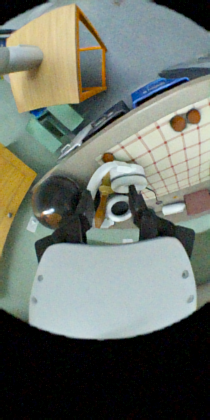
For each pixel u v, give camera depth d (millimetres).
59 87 253
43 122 957
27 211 582
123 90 778
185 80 257
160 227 63
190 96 103
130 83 711
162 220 69
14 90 245
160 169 249
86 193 112
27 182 552
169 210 365
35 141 827
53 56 164
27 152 735
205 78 64
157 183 296
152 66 524
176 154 201
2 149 459
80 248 51
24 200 596
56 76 222
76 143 737
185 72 237
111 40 399
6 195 418
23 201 587
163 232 60
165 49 336
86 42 430
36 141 835
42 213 234
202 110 107
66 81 237
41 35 85
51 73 212
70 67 200
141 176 210
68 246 52
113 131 200
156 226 61
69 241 61
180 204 344
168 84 297
